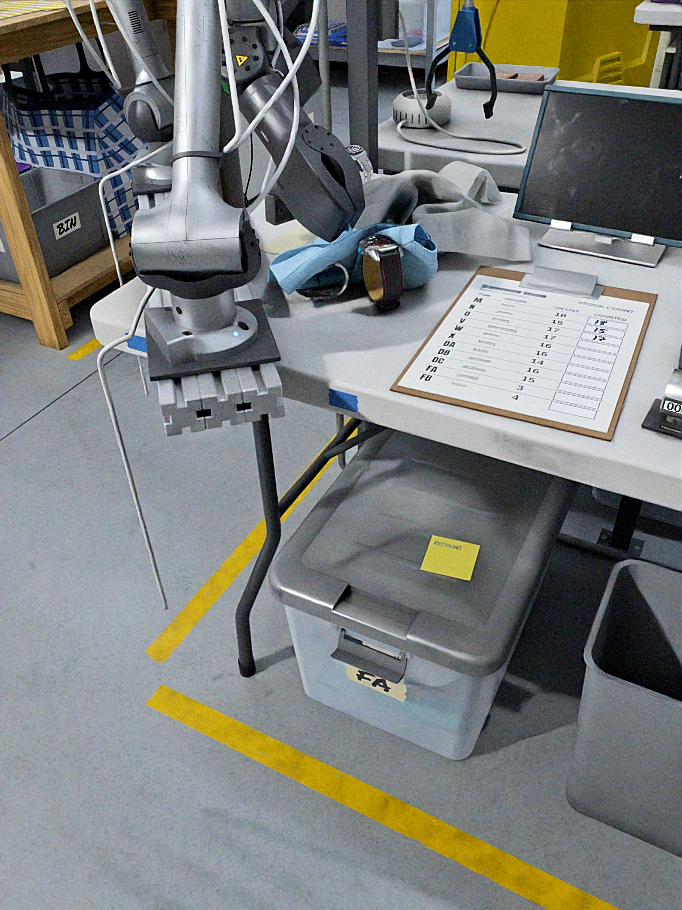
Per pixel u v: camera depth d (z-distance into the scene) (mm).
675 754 979
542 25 3001
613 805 1128
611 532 1655
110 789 1254
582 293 945
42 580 1620
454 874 1130
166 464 1906
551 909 1087
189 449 1950
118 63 2864
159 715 1358
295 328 920
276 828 1194
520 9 3042
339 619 1118
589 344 858
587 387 793
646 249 1040
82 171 2487
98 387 2190
